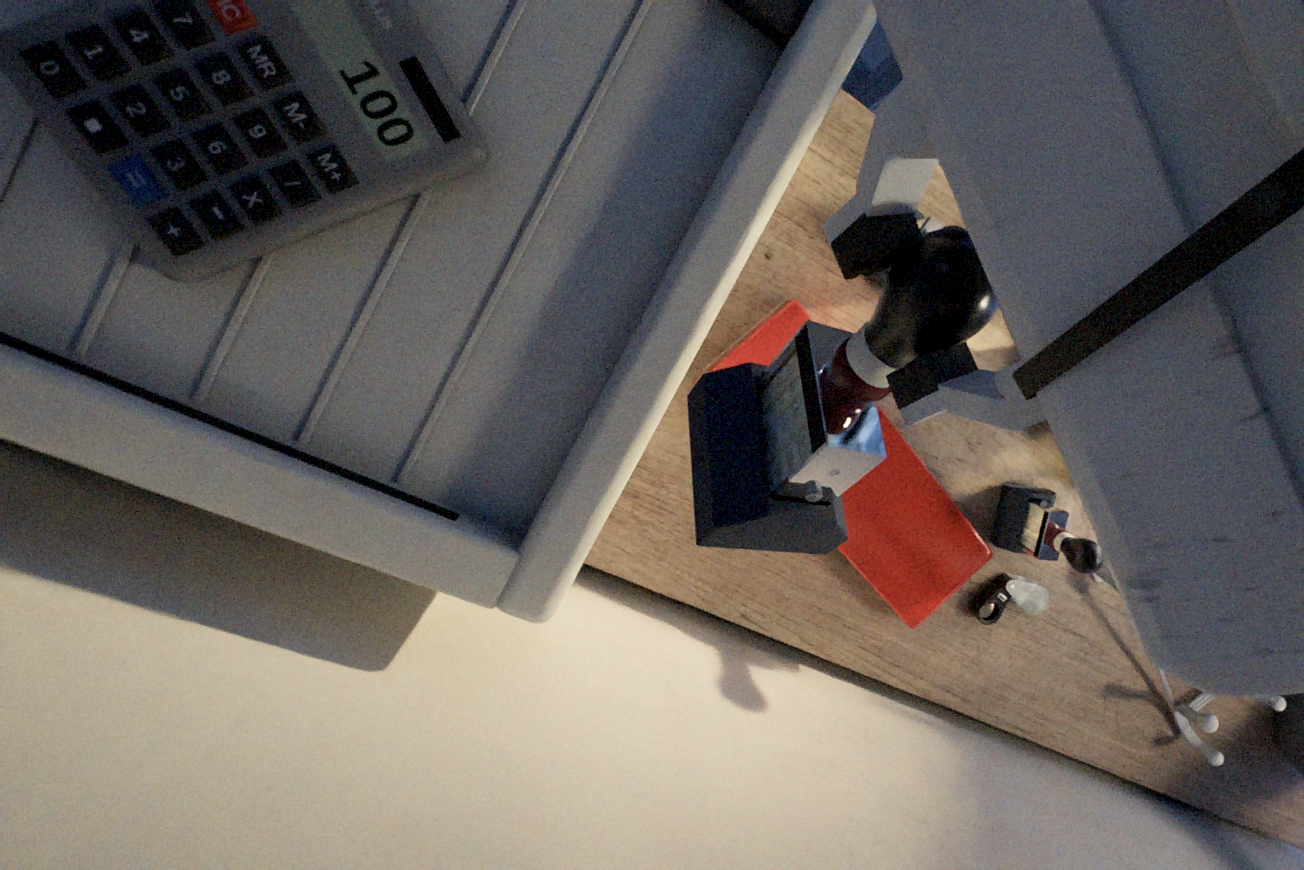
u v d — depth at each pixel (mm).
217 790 250
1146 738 805
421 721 332
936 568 625
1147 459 124
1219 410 113
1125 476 128
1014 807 607
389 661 359
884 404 605
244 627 328
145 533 350
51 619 278
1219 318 109
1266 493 112
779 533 230
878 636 661
